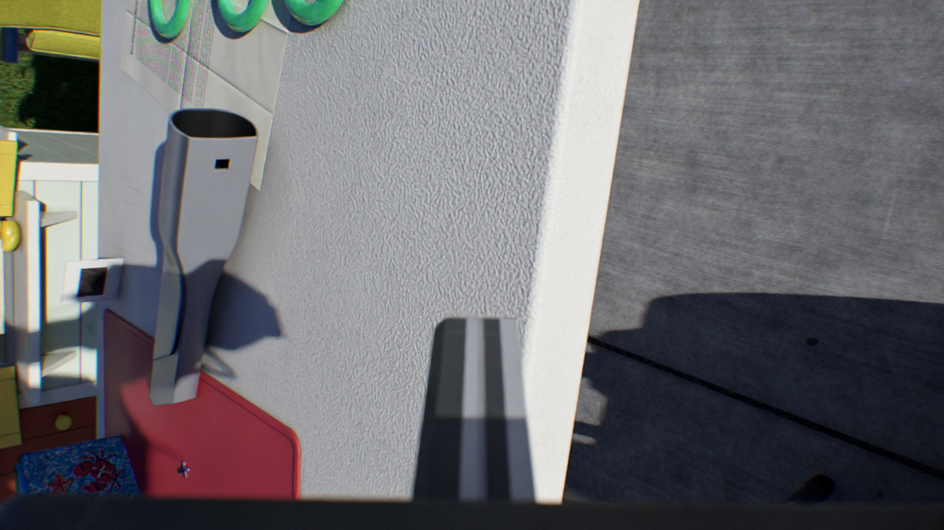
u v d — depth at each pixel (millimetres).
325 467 423
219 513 63
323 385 419
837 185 894
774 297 961
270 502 65
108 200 699
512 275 302
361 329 387
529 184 292
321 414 423
